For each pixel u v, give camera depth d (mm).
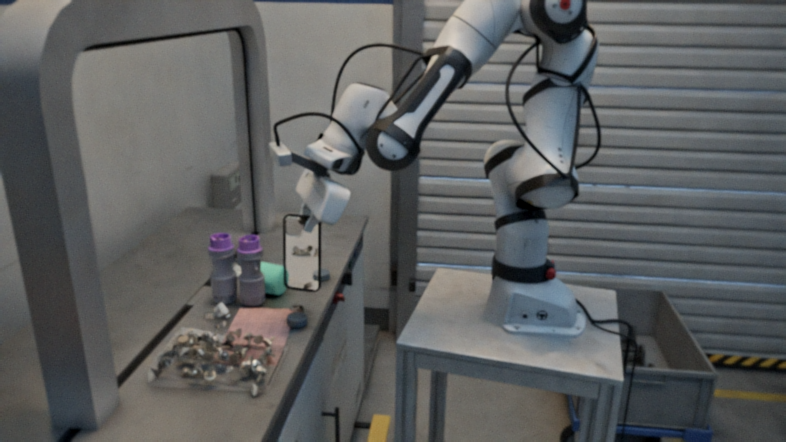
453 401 2446
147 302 1469
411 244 2650
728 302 2608
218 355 1195
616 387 1198
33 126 871
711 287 2589
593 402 1632
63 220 919
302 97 2620
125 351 1268
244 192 1875
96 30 975
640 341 2522
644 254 2587
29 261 945
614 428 1227
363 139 1250
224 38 2510
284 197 2781
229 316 1396
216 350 1217
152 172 1987
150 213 1989
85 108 1622
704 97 2367
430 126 2527
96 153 1680
